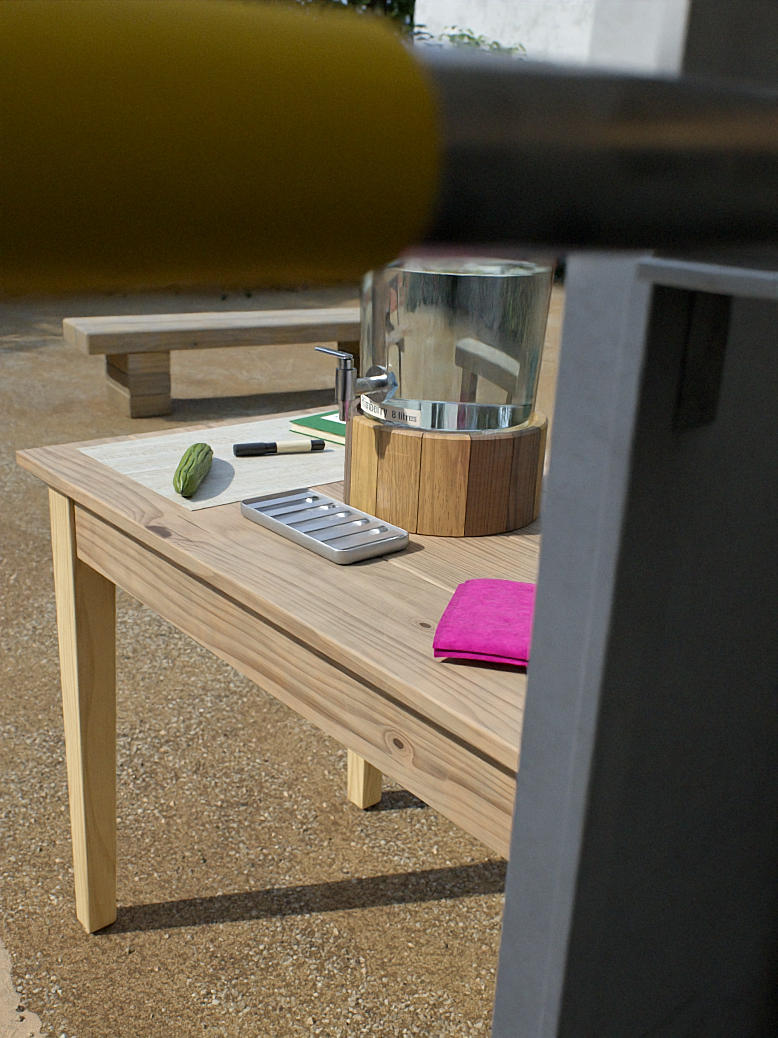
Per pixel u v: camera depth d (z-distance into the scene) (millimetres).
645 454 369
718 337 377
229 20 124
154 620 2768
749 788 545
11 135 105
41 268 117
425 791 924
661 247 196
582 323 387
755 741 533
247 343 4895
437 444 1154
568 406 400
